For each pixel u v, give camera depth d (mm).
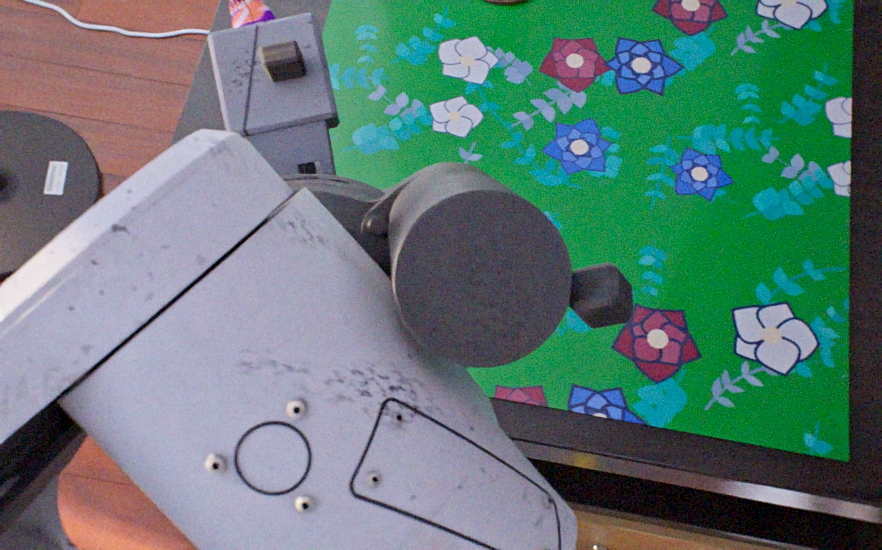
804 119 809
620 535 853
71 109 1586
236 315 208
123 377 208
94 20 1661
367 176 776
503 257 208
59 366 207
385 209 285
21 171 1508
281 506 212
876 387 715
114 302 204
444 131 796
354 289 227
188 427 209
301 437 210
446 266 208
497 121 801
